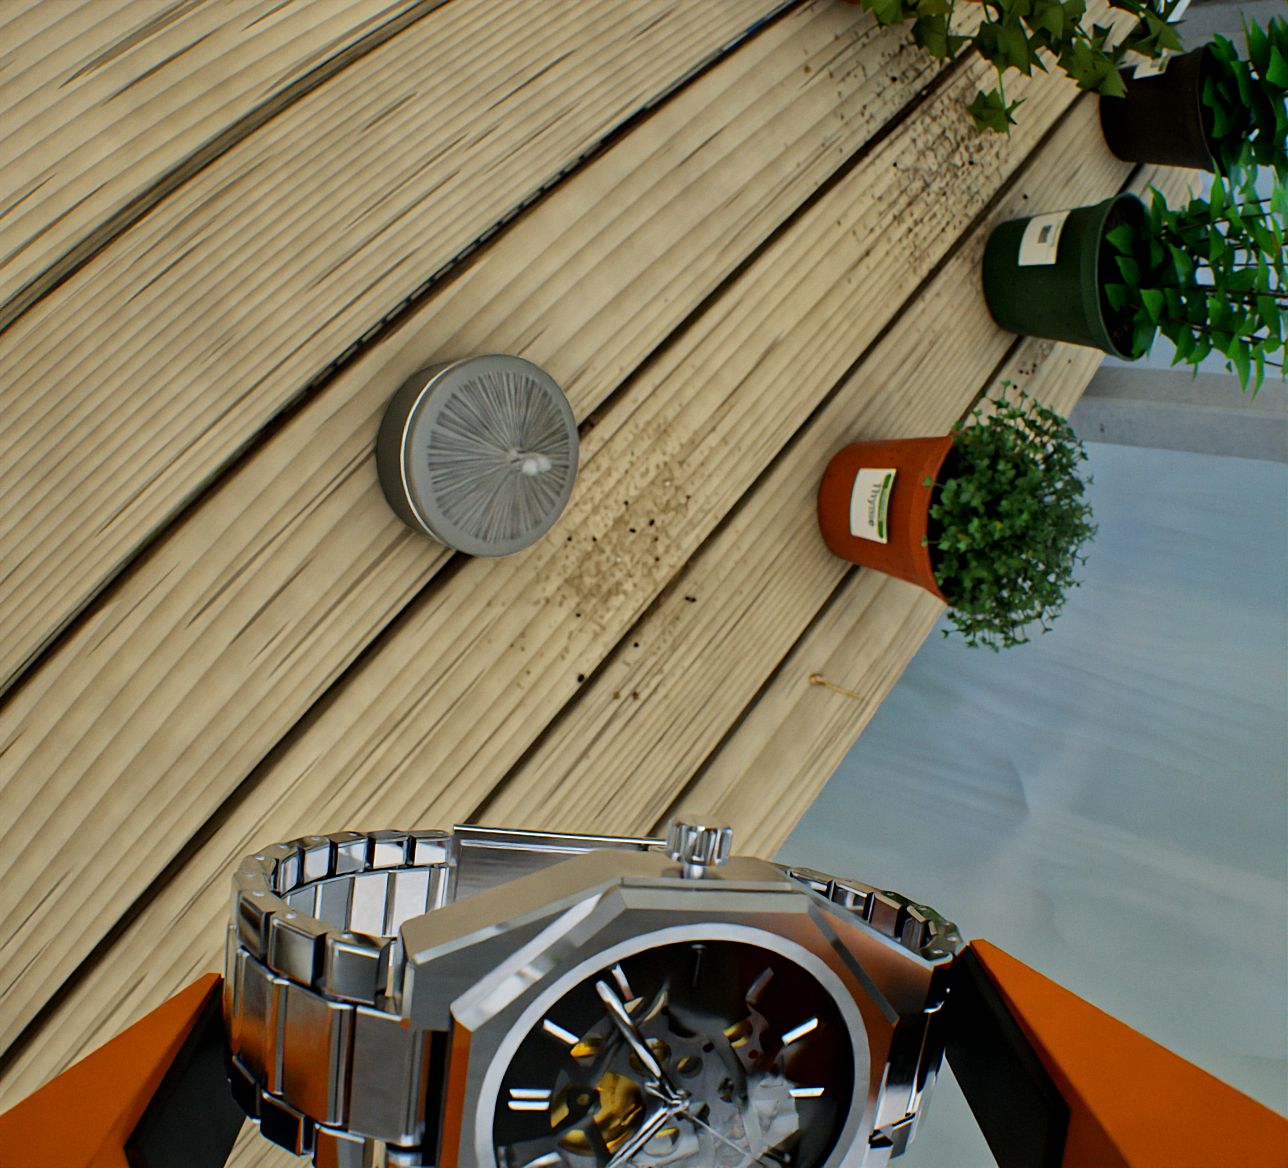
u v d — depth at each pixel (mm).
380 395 452
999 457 566
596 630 552
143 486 389
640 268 535
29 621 366
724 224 568
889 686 734
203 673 417
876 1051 95
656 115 528
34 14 325
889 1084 102
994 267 728
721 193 563
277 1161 465
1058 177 801
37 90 333
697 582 595
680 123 537
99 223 361
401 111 434
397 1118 88
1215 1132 75
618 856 96
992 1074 102
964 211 717
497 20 456
